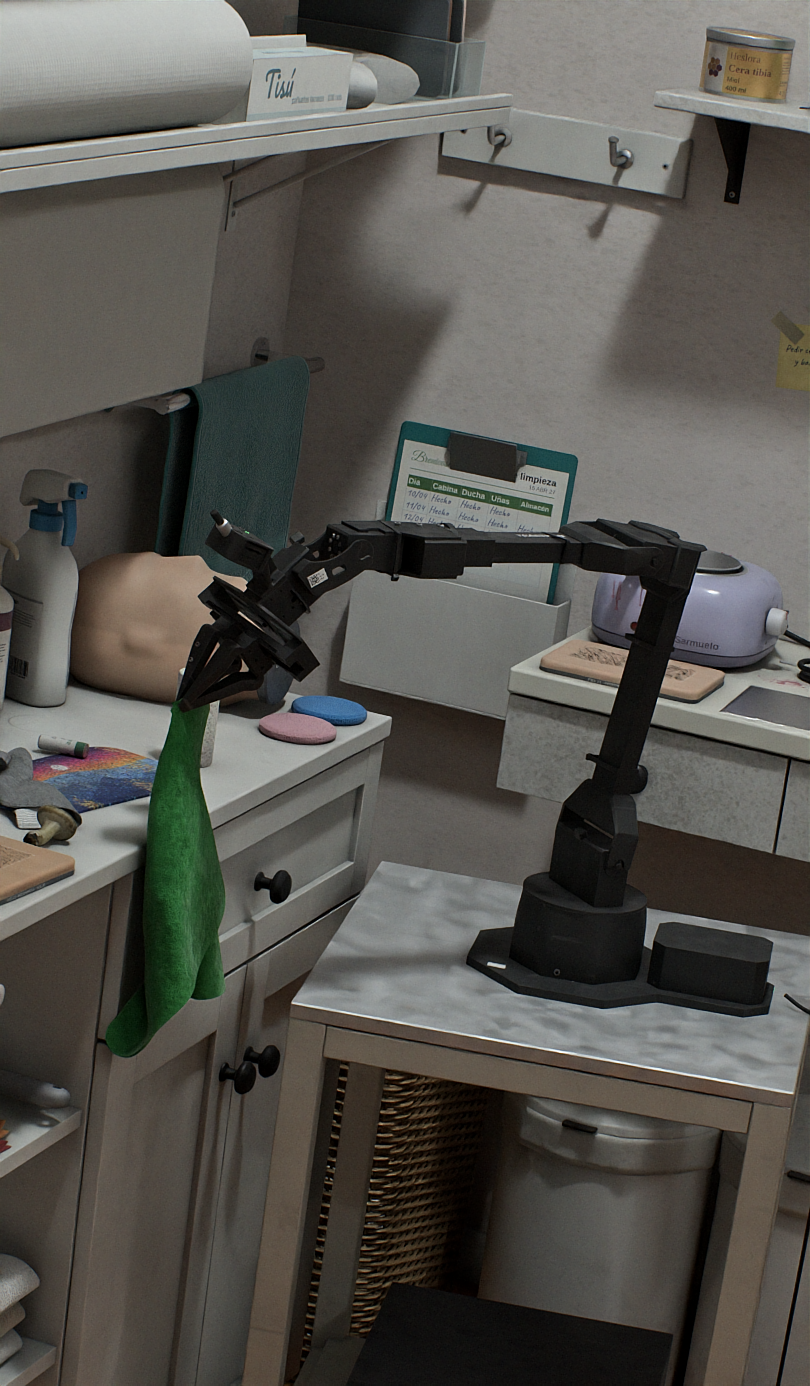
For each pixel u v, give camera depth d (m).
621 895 3.491
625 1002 3.458
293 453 4.178
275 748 3.615
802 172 4.032
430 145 4.194
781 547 4.132
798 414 4.092
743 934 3.548
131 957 3.293
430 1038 3.335
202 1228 3.613
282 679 3.736
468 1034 3.329
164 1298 3.579
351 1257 3.883
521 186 4.162
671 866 4.263
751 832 3.795
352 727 3.728
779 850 3.787
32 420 3.402
